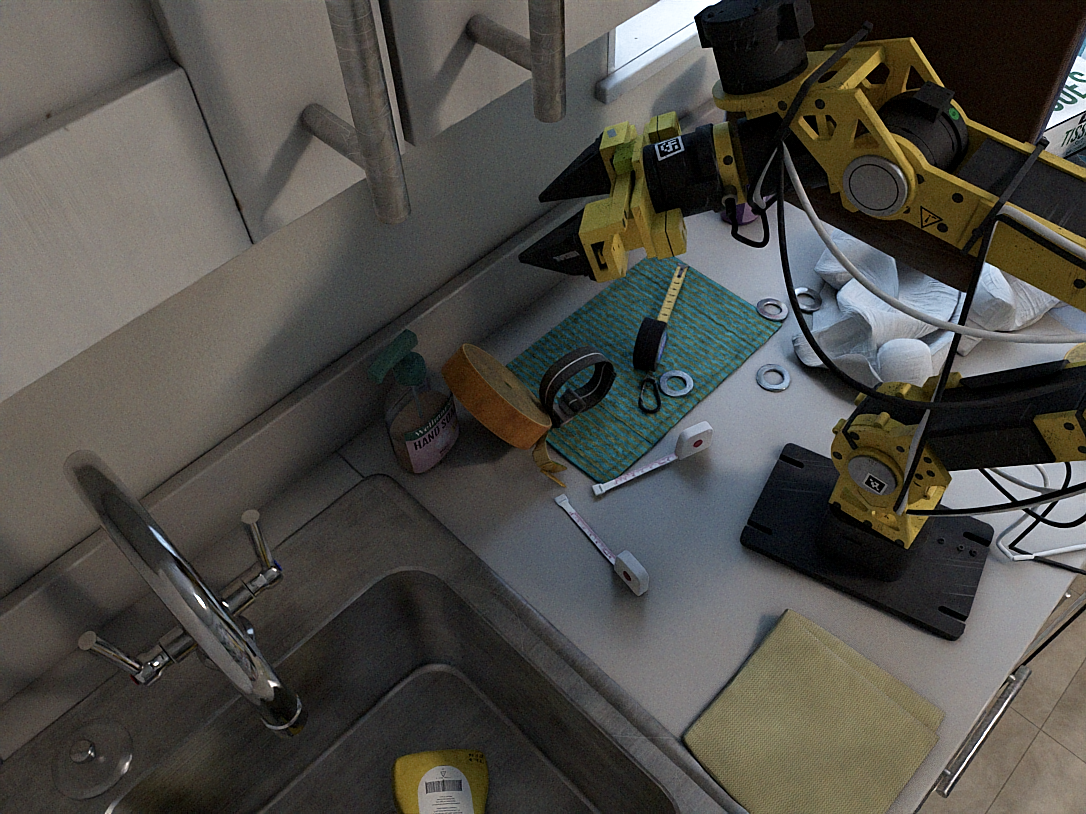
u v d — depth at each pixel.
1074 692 1.641
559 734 0.844
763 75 0.560
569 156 0.970
